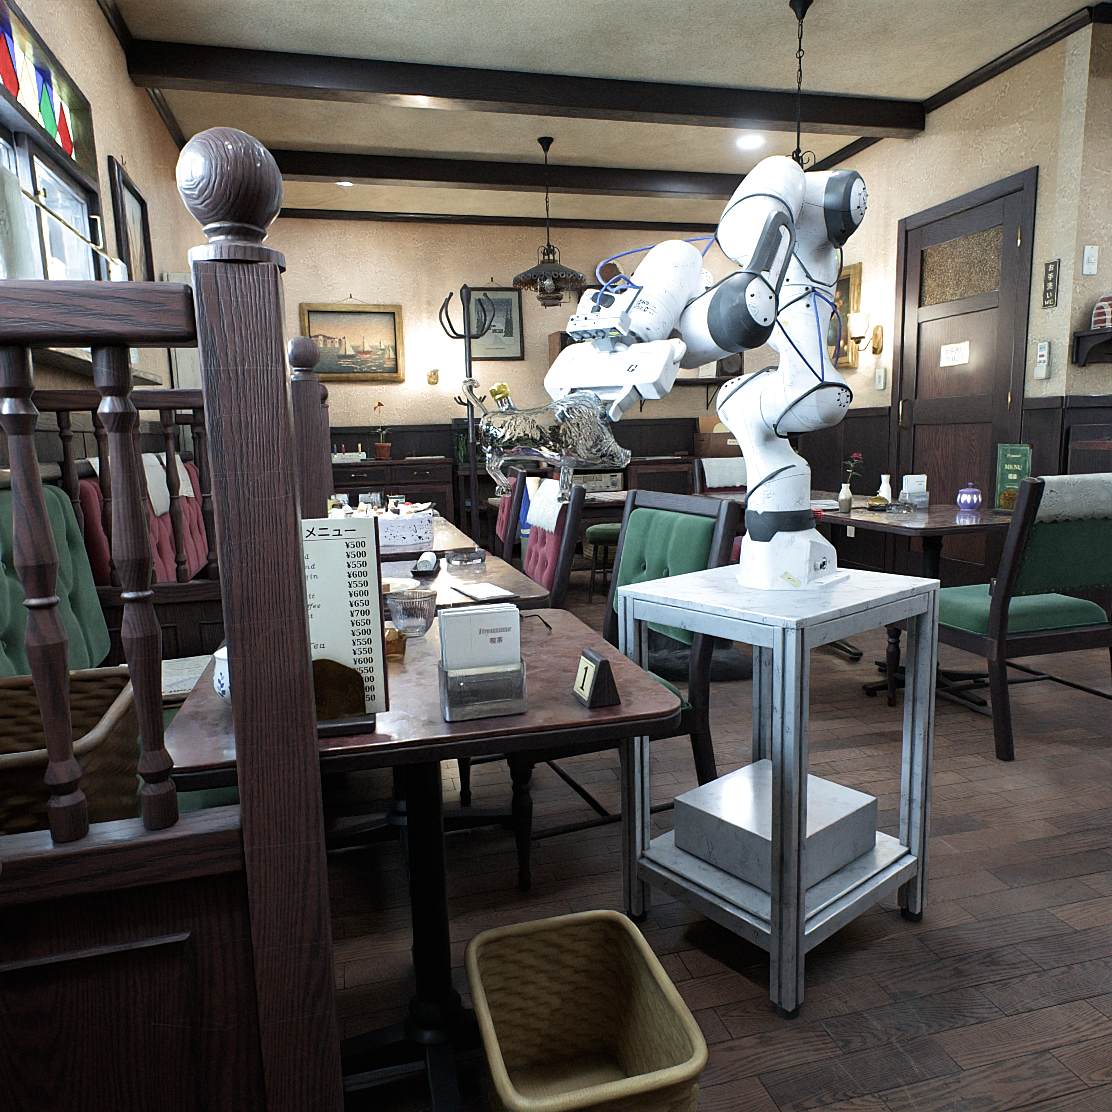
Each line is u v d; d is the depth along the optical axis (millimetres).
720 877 1493
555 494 2586
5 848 734
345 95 3667
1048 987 1405
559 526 2474
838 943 1536
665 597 1435
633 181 5236
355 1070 1222
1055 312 3625
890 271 4661
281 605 737
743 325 1102
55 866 730
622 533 2218
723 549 1805
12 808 853
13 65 2280
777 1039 1300
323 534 889
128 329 680
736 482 4265
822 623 1280
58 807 733
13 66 2281
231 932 791
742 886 1461
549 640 1288
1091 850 1843
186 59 3446
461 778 2128
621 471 6521
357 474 5867
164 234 3919
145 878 750
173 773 835
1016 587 2299
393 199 5741
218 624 2142
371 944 1572
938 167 4252
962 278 4157
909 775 1559
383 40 3452
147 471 2752
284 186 5384
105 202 2899
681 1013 1041
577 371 1134
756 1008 1370
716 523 1821
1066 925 1573
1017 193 3781
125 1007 776
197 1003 790
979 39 3618
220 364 697
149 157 3704
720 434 6533
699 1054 970
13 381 679
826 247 1410
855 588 1451
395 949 1555
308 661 754
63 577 1791
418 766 1176
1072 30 3455
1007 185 3820
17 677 1123
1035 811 2030
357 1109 1190
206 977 791
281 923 779
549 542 2528
